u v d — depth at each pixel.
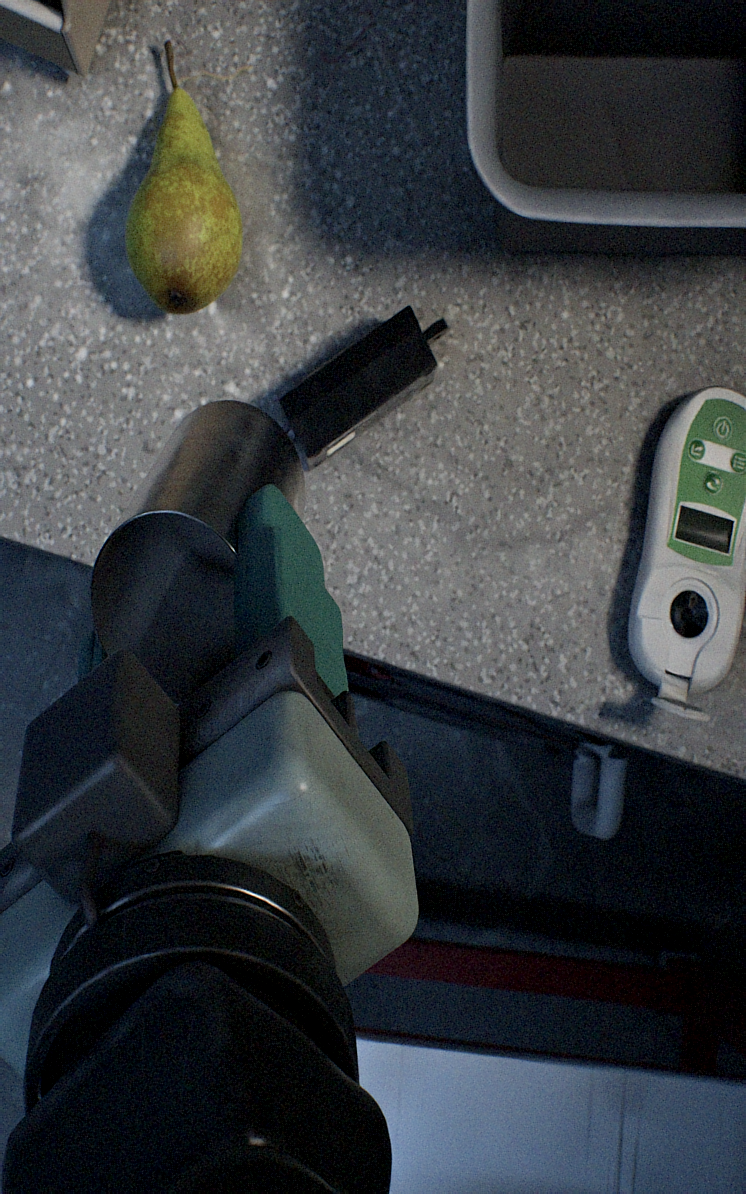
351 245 0.832
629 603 0.820
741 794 1.720
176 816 0.355
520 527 0.822
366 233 0.832
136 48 0.838
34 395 0.825
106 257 0.830
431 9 0.840
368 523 0.822
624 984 1.503
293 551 0.432
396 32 0.839
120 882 0.342
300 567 0.431
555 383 0.827
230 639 0.482
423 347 0.790
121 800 0.348
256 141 0.835
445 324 0.804
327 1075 0.319
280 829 0.344
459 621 0.819
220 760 0.358
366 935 0.358
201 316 0.828
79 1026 0.332
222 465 0.468
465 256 0.832
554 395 0.827
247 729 0.359
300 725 0.352
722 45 0.821
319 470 0.823
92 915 0.336
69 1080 0.320
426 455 0.824
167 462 0.471
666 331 0.830
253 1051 0.304
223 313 0.829
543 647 0.818
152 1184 0.299
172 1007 0.307
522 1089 0.940
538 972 1.503
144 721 0.361
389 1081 0.939
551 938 1.709
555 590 0.820
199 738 0.371
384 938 0.359
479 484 0.824
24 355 0.826
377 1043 0.941
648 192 0.705
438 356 0.828
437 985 1.705
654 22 0.798
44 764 0.361
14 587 1.730
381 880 0.354
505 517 0.823
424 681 1.076
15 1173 0.322
